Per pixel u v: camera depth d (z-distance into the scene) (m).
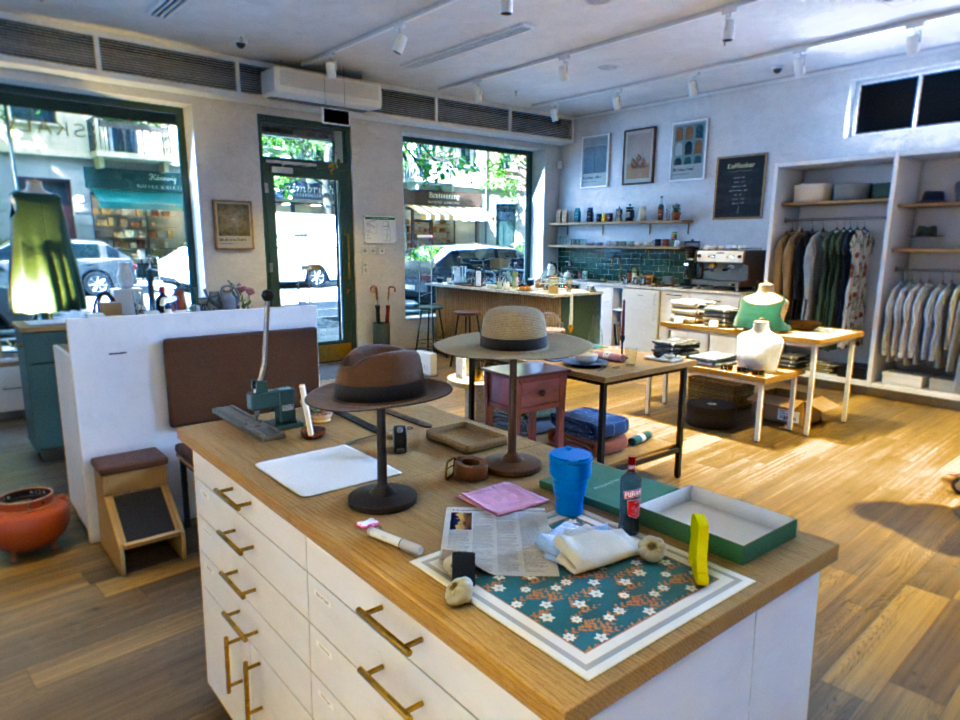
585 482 1.386
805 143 7.289
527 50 6.332
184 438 1.984
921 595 2.924
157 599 2.835
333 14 5.380
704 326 5.767
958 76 6.357
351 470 1.657
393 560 1.207
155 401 3.428
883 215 6.779
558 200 10.110
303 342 3.836
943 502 3.955
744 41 6.066
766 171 7.633
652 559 1.193
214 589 2.040
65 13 5.526
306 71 6.794
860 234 6.595
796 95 7.310
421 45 6.196
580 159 9.697
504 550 1.244
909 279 6.668
